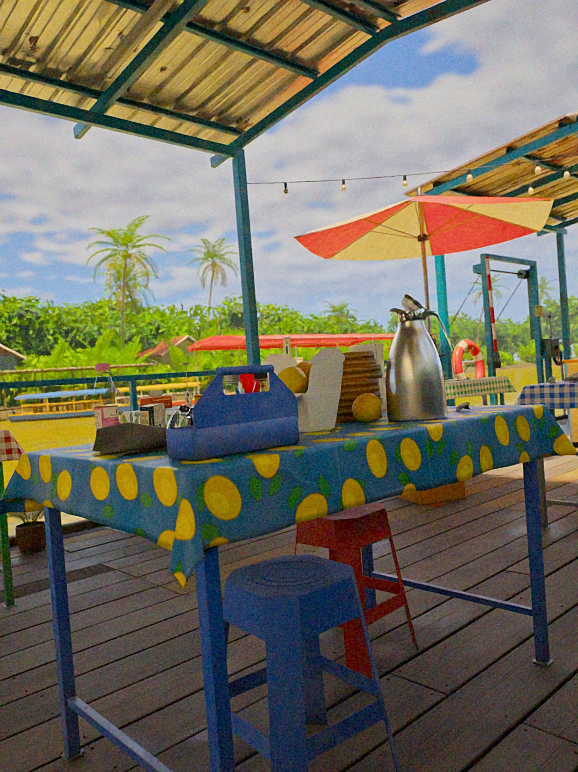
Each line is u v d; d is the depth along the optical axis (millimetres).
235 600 1285
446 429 1424
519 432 1647
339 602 1257
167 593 2624
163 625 2272
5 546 2591
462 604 2262
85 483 1209
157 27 3554
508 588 2387
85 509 1206
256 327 4886
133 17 3446
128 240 49815
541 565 1768
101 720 1362
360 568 1779
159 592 2644
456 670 1776
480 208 5153
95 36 3587
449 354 6707
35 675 1944
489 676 1726
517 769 1325
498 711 1550
